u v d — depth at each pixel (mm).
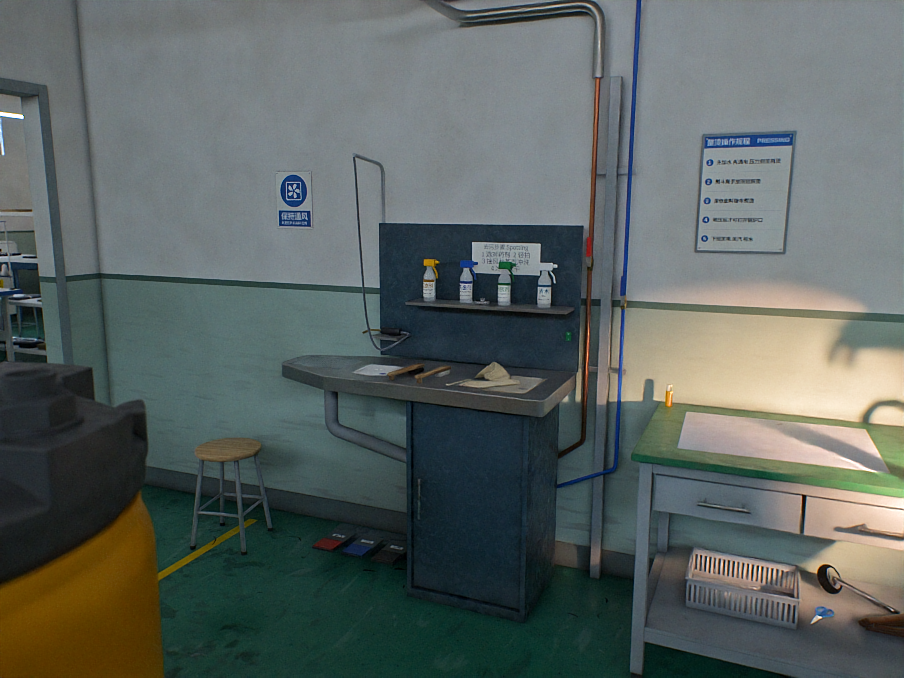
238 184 3654
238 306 3778
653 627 2454
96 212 4056
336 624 2822
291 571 3229
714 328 2875
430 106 3189
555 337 3052
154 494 4090
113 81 3858
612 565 3195
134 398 4173
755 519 2259
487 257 3113
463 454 2834
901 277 2603
